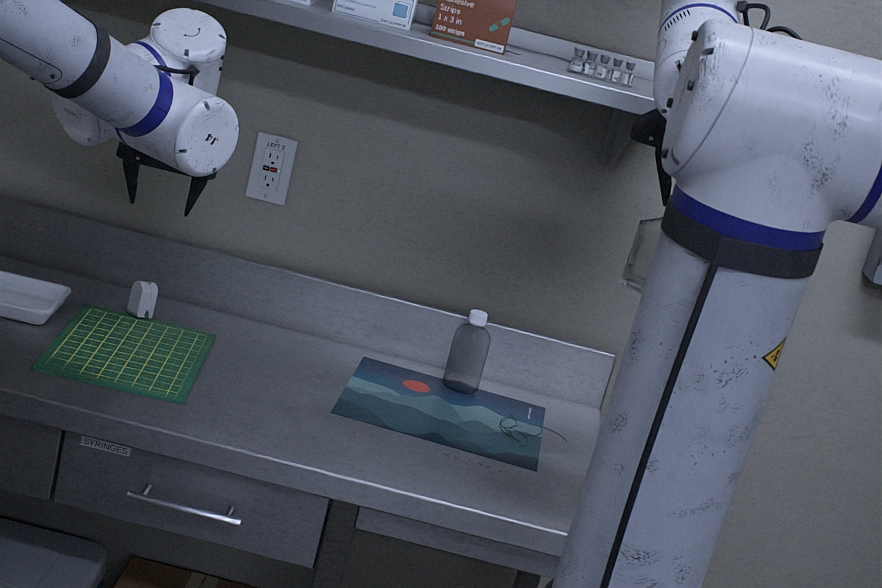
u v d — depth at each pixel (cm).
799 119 92.2
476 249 225.1
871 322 223.5
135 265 226.8
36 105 224.2
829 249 221.0
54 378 184.7
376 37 190.7
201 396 191.2
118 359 196.0
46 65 141.4
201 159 158.6
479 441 200.3
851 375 226.0
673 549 103.4
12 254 227.8
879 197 93.8
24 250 227.5
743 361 98.4
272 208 225.8
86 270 227.6
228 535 184.7
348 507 182.2
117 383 187.6
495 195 222.6
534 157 220.6
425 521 178.1
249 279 226.0
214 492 183.2
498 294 226.8
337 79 219.7
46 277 222.9
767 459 230.7
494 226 223.9
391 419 200.2
